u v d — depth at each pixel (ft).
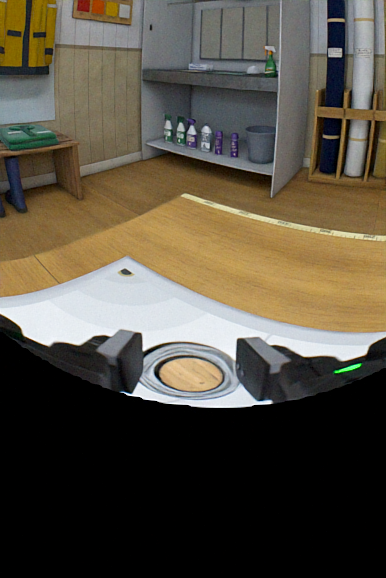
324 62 8.160
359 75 6.881
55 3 5.785
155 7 8.986
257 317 0.919
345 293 1.010
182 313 0.940
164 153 9.337
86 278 1.078
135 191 6.282
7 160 4.161
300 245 1.566
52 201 5.017
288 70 6.789
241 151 8.183
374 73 7.371
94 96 7.208
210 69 9.465
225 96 9.806
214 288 1.164
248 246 1.592
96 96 7.263
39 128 5.269
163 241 1.607
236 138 7.615
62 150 5.661
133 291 1.062
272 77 6.791
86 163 6.856
